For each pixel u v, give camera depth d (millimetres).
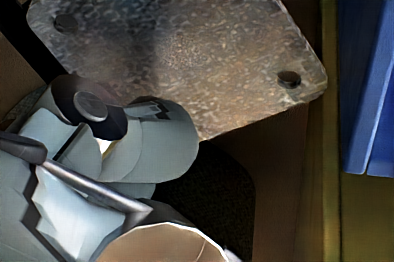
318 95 223
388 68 150
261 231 367
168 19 212
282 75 316
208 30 213
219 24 212
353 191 229
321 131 246
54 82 172
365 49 153
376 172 165
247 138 336
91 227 118
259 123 331
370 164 164
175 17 212
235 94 225
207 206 317
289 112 326
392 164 164
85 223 117
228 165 336
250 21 211
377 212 224
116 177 181
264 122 330
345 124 167
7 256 113
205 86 224
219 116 230
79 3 212
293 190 351
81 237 117
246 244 324
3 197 113
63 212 116
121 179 184
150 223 115
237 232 321
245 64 219
